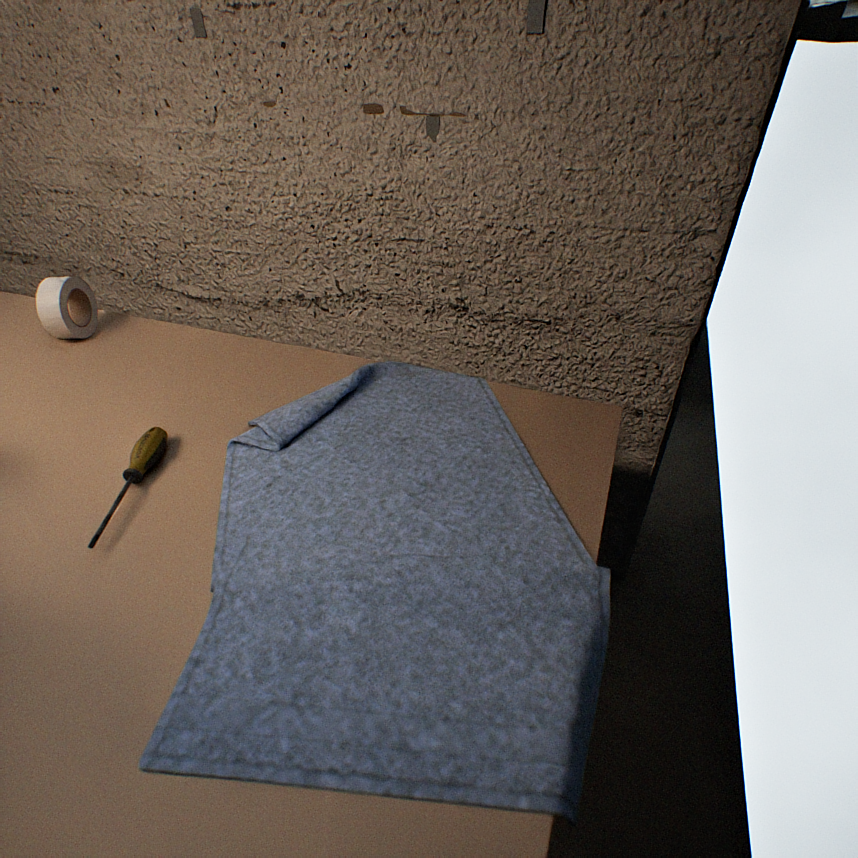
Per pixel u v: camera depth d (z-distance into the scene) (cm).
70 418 85.6
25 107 137.6
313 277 134.8
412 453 76.8
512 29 92.3
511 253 113.2
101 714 48.1
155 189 137.3
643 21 85.4
